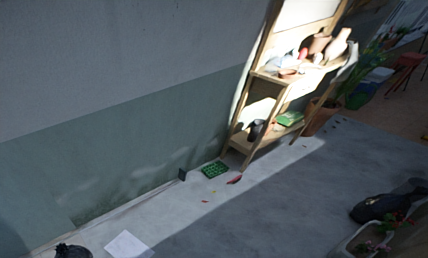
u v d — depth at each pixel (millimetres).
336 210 1757
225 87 1506
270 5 1205
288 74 1398
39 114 949
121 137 1313
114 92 1070
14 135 956
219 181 2031
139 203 1903
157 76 1138
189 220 1762
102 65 944
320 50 1518
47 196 1334
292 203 1824
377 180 1945
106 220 1801
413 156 2126
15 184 1144
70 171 1288
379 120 2552
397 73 3349
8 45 729
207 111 1592
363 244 1242
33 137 1011
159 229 1720
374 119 2570
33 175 1165
